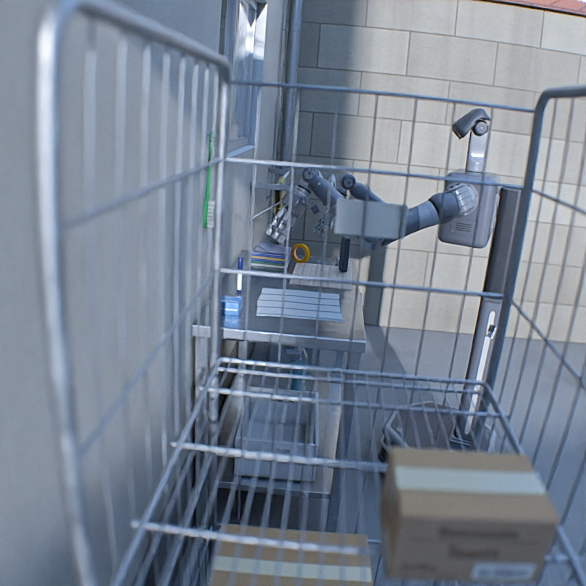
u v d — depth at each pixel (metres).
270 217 3.883
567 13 3.401
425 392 3.202
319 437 2.265
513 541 0.667
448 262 3.998
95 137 0.884
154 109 1.168
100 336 0.995
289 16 3.572
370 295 4.120
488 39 3.509
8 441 0.684
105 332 1.018
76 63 0.777
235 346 2.758
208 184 1.700
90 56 0.506
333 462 0.968
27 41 0.634
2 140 0.615
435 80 3.625
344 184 2.269
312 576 1.260
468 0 3.443
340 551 0.758
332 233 4.002
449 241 2.002
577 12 3.357
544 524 0.656
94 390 0.982
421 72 3.617
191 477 1.921
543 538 0.664
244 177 2.535
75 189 0.834
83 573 0.585
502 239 1.987
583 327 4.063
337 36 3.589
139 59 1.036
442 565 0.685
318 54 3.636
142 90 1.078
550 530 0.659
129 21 0.564
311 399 1.181
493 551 0.674
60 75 0.431
